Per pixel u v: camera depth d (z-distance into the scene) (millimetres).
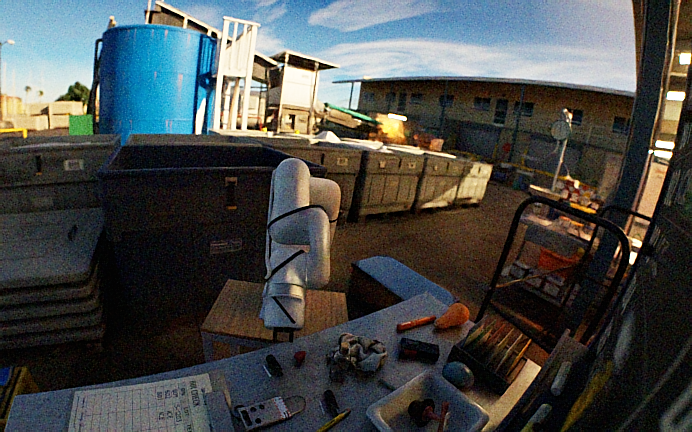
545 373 367
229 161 2486
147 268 1378
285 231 556
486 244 4057
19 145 2080
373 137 14940
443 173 5070
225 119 6526
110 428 333
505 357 542
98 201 2072
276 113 9447
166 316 1552
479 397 520
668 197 283
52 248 1256
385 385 551
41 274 1018
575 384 350
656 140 1203
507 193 9835
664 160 1477
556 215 6082
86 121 3936
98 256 1459
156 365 1353
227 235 1613
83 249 1331
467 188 5893
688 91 265
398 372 590
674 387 77
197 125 5115
